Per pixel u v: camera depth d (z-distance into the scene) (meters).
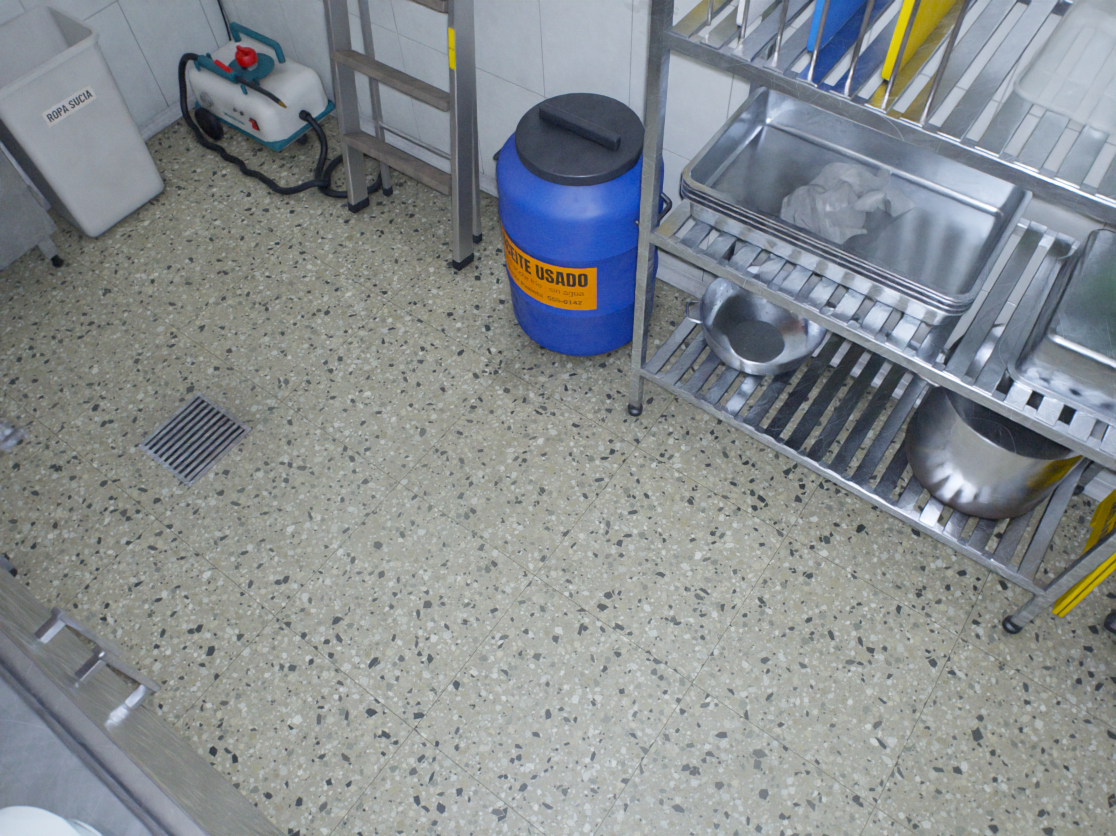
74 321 2.288
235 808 1.286
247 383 2.153
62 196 2.306
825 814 1.564
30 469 2.034
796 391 1.842
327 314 2.269
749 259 1.493
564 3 1.856
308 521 1.933
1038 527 1.649
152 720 1.439
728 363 1.824
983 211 1.492
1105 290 1.301
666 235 1.532
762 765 1.616
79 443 2.071
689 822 1.566
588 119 1.797
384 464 2.009
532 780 1.615
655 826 1.564
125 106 2.309
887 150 1.536
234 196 2.536
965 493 1.619
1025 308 1.413
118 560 1.895
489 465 1.998
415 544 1.893
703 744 1.640
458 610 1.806
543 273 1.901
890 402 2.056
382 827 1.578
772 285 1.464
